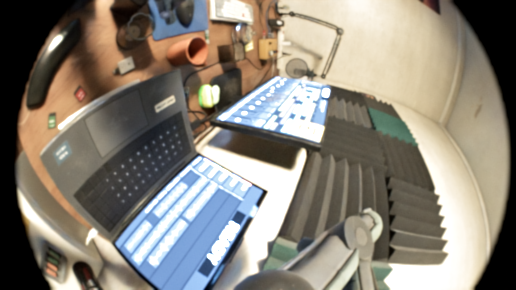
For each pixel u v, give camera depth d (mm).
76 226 186
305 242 105
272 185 455
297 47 1245
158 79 219
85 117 111
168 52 305
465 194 301
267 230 355
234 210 308
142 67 264
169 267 191
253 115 439
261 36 728
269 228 359
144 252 190
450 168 458
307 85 667
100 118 138
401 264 231
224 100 634
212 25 402
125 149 199
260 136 394
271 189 445
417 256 207
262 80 941
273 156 544
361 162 467
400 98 1073
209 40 429
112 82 204
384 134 618
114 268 216
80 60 95
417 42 595
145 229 220
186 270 198
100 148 150
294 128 388
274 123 405
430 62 625
